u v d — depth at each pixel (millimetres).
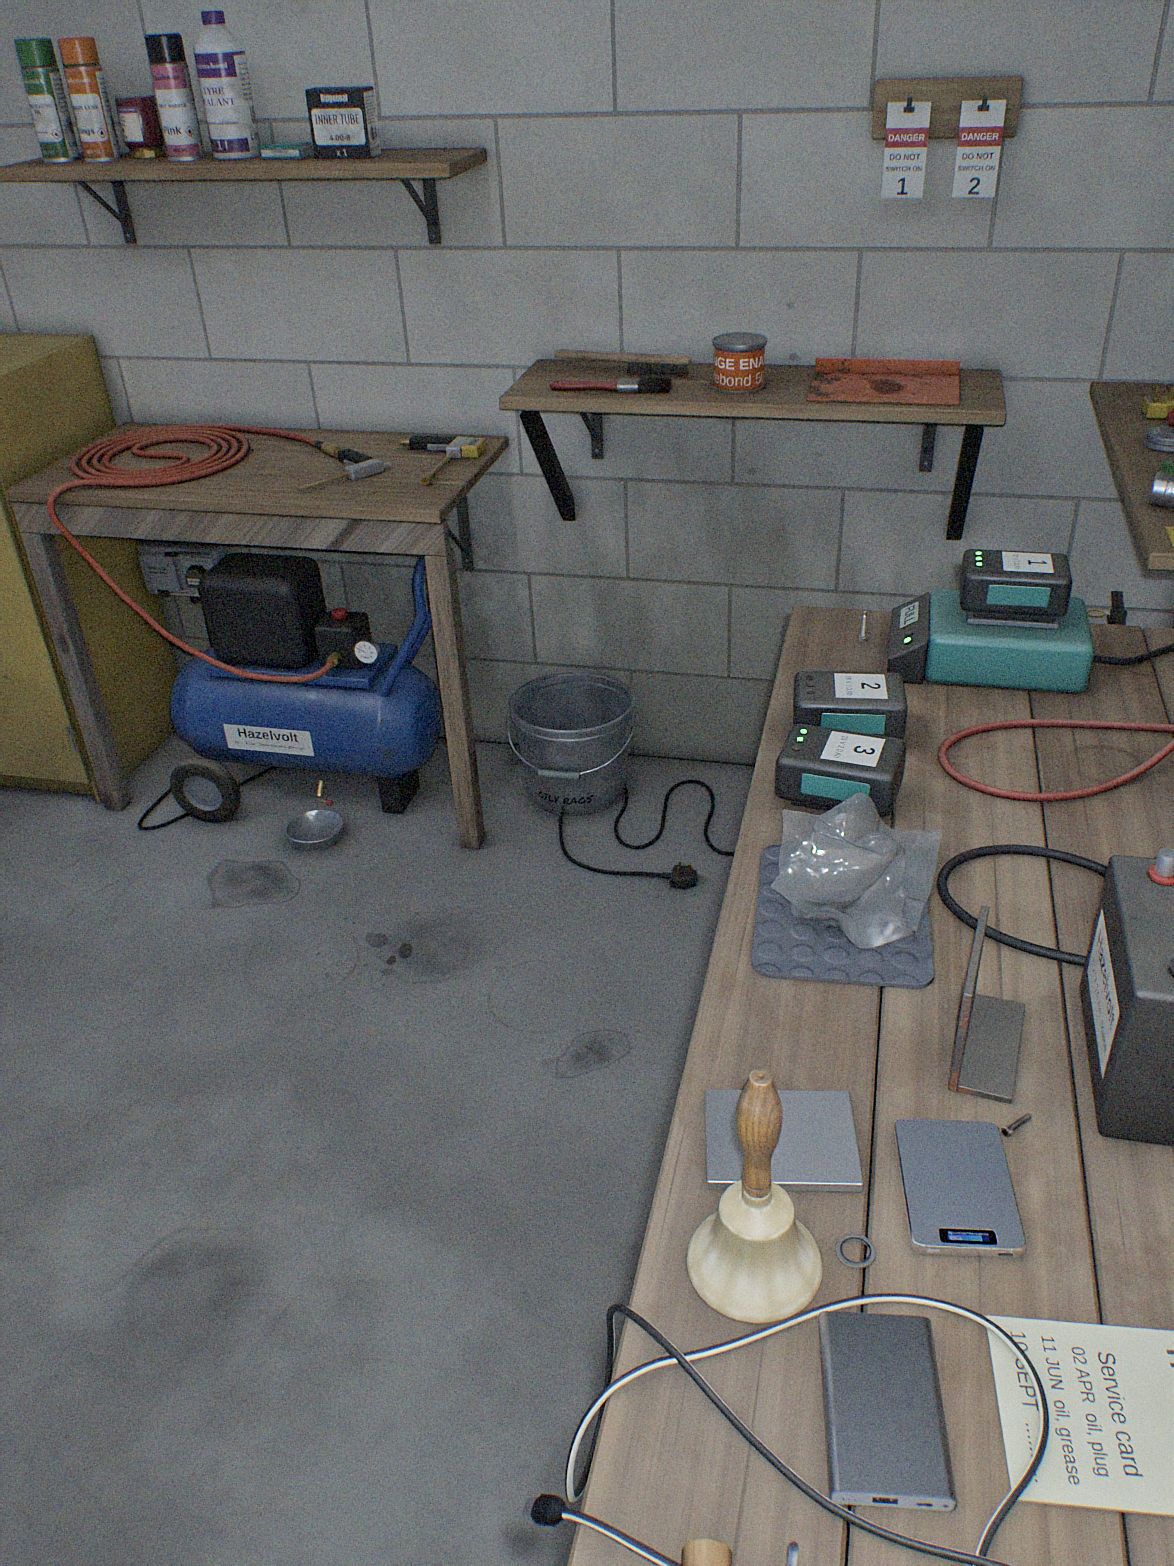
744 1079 892
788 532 2592
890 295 2301
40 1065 2184
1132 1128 823
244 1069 2158
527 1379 1663
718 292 2366
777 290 2340
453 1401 1641
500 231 2394
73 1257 1850
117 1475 1575
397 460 2503
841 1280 753
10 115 2484
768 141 2209
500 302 2468
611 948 2390
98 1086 2137
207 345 2655
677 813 2764
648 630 2788
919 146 2116
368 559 2850
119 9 2331
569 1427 1606
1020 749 1247
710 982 978
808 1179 806
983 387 2227
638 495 2621
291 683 2652
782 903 1050
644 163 2273
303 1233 1870
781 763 1149
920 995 957
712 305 2381
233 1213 1906
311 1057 2176
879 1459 649
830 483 2516
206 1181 1959
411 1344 1712
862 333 2348
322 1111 2071
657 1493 652
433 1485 1551
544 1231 1858
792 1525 636
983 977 971
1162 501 1704
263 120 2381
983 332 2300
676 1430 679
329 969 2369
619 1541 618
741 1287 733
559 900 2520
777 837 1137
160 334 2666
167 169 2250
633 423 2540
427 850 2681
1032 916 1030
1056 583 1298
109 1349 1722
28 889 2616
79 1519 1532
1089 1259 759
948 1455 651
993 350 2313
